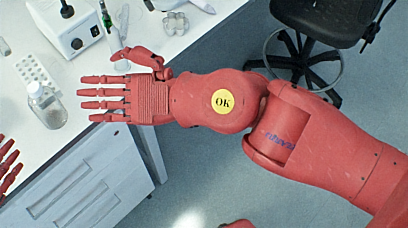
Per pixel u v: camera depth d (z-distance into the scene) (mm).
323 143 338
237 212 1478
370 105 1794
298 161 350
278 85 368
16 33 843
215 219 1459
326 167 338
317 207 1492
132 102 492
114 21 866
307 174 348
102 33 819
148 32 847
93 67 785
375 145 331
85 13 739
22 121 703
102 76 508
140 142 1648
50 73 774
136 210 1469
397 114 1766
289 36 1919
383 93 1839
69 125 702
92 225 1052
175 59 818
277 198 1515
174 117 459
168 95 456
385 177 308
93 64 790
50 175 735
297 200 1511
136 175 1170
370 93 1837
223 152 1633
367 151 326
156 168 1311
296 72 1761
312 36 1293
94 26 776
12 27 855
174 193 1518
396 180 303
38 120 706
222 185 1545
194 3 887
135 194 1292
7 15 881
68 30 721
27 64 758
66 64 789
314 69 1914
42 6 749
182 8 895
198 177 1563
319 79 1749
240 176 1570
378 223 112
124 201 1245
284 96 356
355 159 325
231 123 377
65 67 784
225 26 2069
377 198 310
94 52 810
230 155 1625
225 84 380
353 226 1442
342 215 1471
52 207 837
